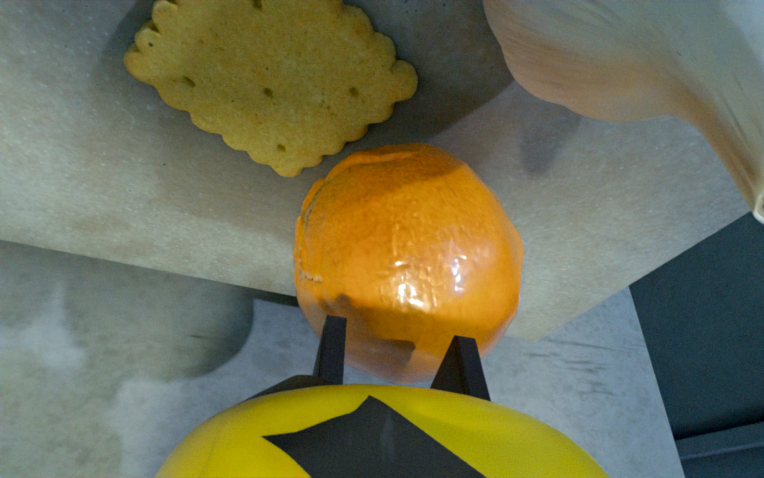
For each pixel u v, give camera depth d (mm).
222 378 222
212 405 214
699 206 161
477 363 89
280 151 141
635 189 155
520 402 267
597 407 282
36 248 226
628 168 148
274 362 234
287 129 133
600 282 206
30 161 158
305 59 114
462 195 114
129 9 112
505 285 114
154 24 112
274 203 171
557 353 294
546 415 268
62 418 193
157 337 222
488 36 113
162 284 236
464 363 88
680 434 1186
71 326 213
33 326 208
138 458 195
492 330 114
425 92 128
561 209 166
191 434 64
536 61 81
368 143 144
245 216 178
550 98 88
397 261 104
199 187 165
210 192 167
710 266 1214
